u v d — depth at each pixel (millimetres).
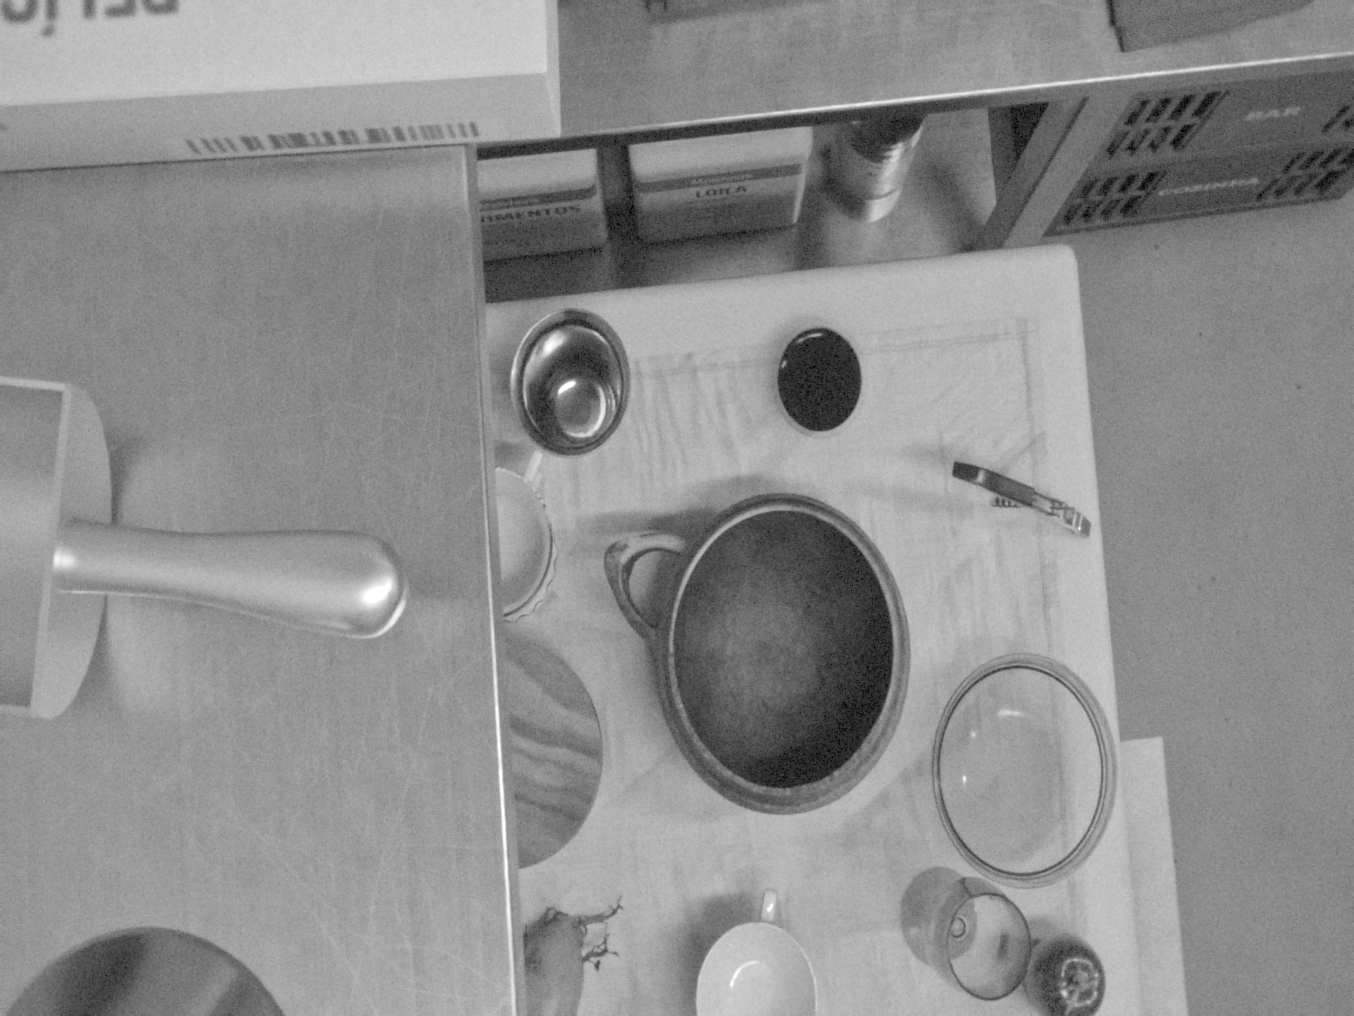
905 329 1310
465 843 552
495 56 519
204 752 554
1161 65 1278
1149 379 2171
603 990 1265
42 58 518
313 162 572
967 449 1301
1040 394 1305
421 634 558
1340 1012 2102
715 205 1852
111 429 563
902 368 1307
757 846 1274
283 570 512
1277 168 2031
